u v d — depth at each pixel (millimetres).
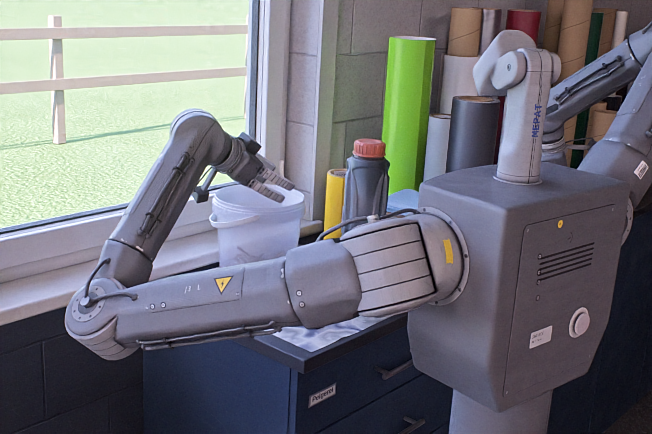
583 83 1675
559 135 1772
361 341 1643
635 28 3601
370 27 2231
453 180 1180
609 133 1429
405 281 1050
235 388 1674
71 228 1749
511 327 1117
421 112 2072
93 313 1196
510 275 1085
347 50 2181
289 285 1084
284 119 2197
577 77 1690
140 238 1284
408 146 2079
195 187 1370
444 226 1113
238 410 1680
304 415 1590
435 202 1137
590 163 1391
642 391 3258
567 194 1136
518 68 1133
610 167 1366
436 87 2537
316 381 1595
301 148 2190
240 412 1677
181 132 1358
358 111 2274
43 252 1711
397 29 2323
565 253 1156
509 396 1159
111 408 1849
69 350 1727
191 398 1782
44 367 1690
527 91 1142
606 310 1277
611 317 2787
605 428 3011
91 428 1819
